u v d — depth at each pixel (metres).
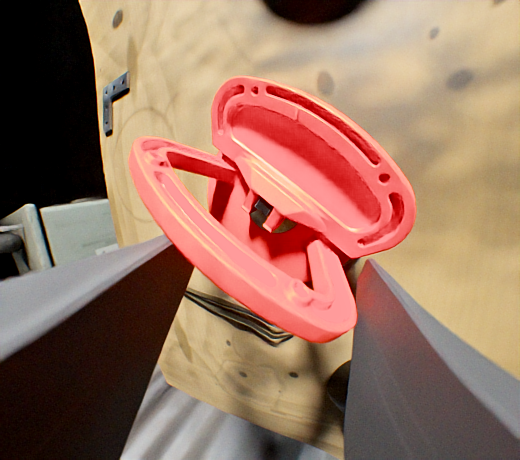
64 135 2.193
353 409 0.052
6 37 2.412
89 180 1.992
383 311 0.056
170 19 0.153
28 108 2.510
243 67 0.134
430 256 0.107
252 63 0.131
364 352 0.059
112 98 0.208
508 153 0.081
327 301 0.064
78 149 2.028
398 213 0.079
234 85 0.092
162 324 0.062
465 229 0.095
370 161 0.075
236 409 0.228
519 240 0.085
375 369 0.050
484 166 0.086
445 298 0.106
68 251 0.359
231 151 0.113
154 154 0.073
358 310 0.071
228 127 0.108
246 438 0.293
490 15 0.077
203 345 0.220
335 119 0.076
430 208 0.103
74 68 1.808
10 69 2.415
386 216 0.078
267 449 0.270
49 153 2.594
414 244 0.111
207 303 0.190
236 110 0.104
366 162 0.074
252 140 0.105
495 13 0.077
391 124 0.103
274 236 0.121
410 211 0.071
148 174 0.063
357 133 0.071
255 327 0.166
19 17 2.099
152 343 0.057
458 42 0.081
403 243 0.114
